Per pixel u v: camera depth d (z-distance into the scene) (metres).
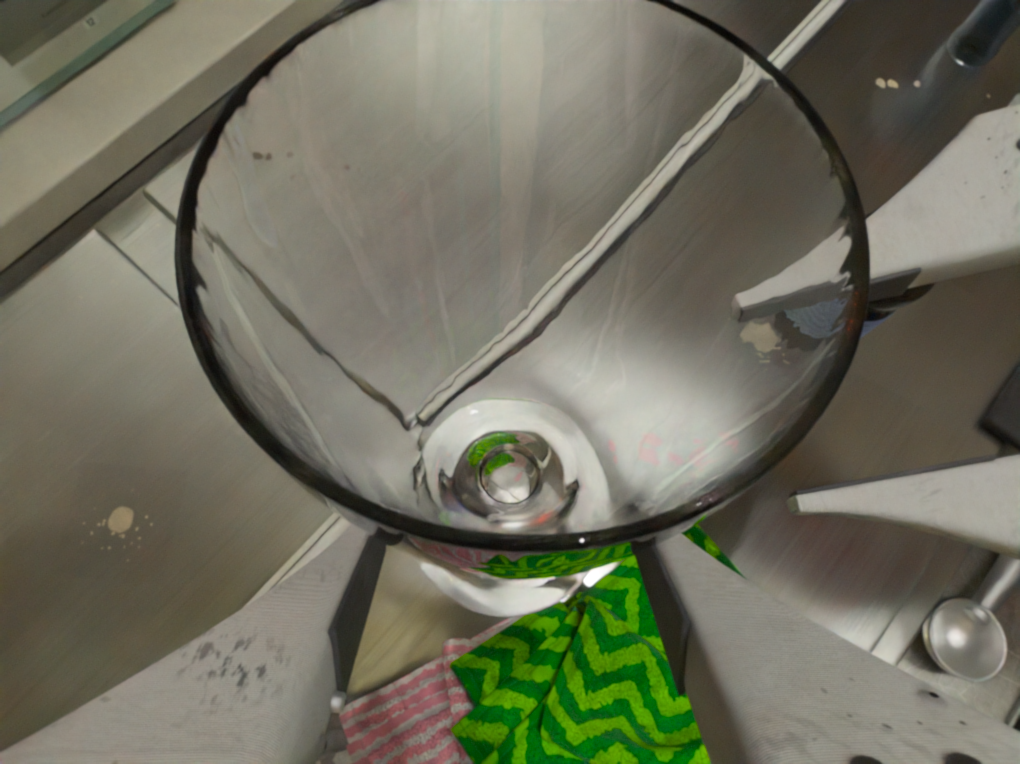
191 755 0.075
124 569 0.425
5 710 0.399
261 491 0.442
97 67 0.533
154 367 0.469
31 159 0.505
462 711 0.359
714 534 0.436
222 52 0.540
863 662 0.090
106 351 0.472
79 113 0.519
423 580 0.425
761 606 0.104
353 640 0.111
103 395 0.462
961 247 0.150
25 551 0.428
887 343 0.480
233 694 0.085
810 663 0.090
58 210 0.515
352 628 0.111
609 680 0.373
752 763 0.077
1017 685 0.523
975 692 0.521
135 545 0.430
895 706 0.082
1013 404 0.455
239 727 0.080
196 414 0.458
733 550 0.433
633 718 0.363
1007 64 0.563
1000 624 0.511
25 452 0.448
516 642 0.388
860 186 0.522
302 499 0.440
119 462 0.447
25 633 0.412
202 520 0.435
